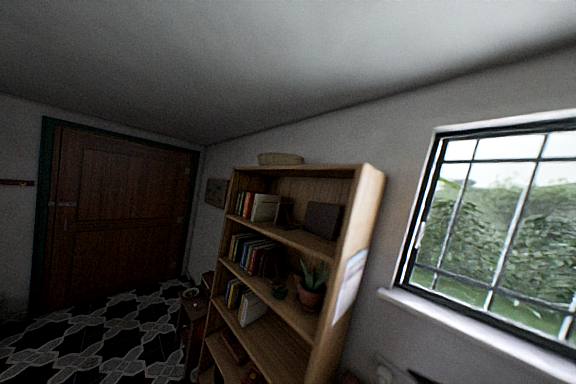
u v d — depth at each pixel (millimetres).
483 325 455
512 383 392
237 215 900
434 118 530
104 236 1480
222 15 394
